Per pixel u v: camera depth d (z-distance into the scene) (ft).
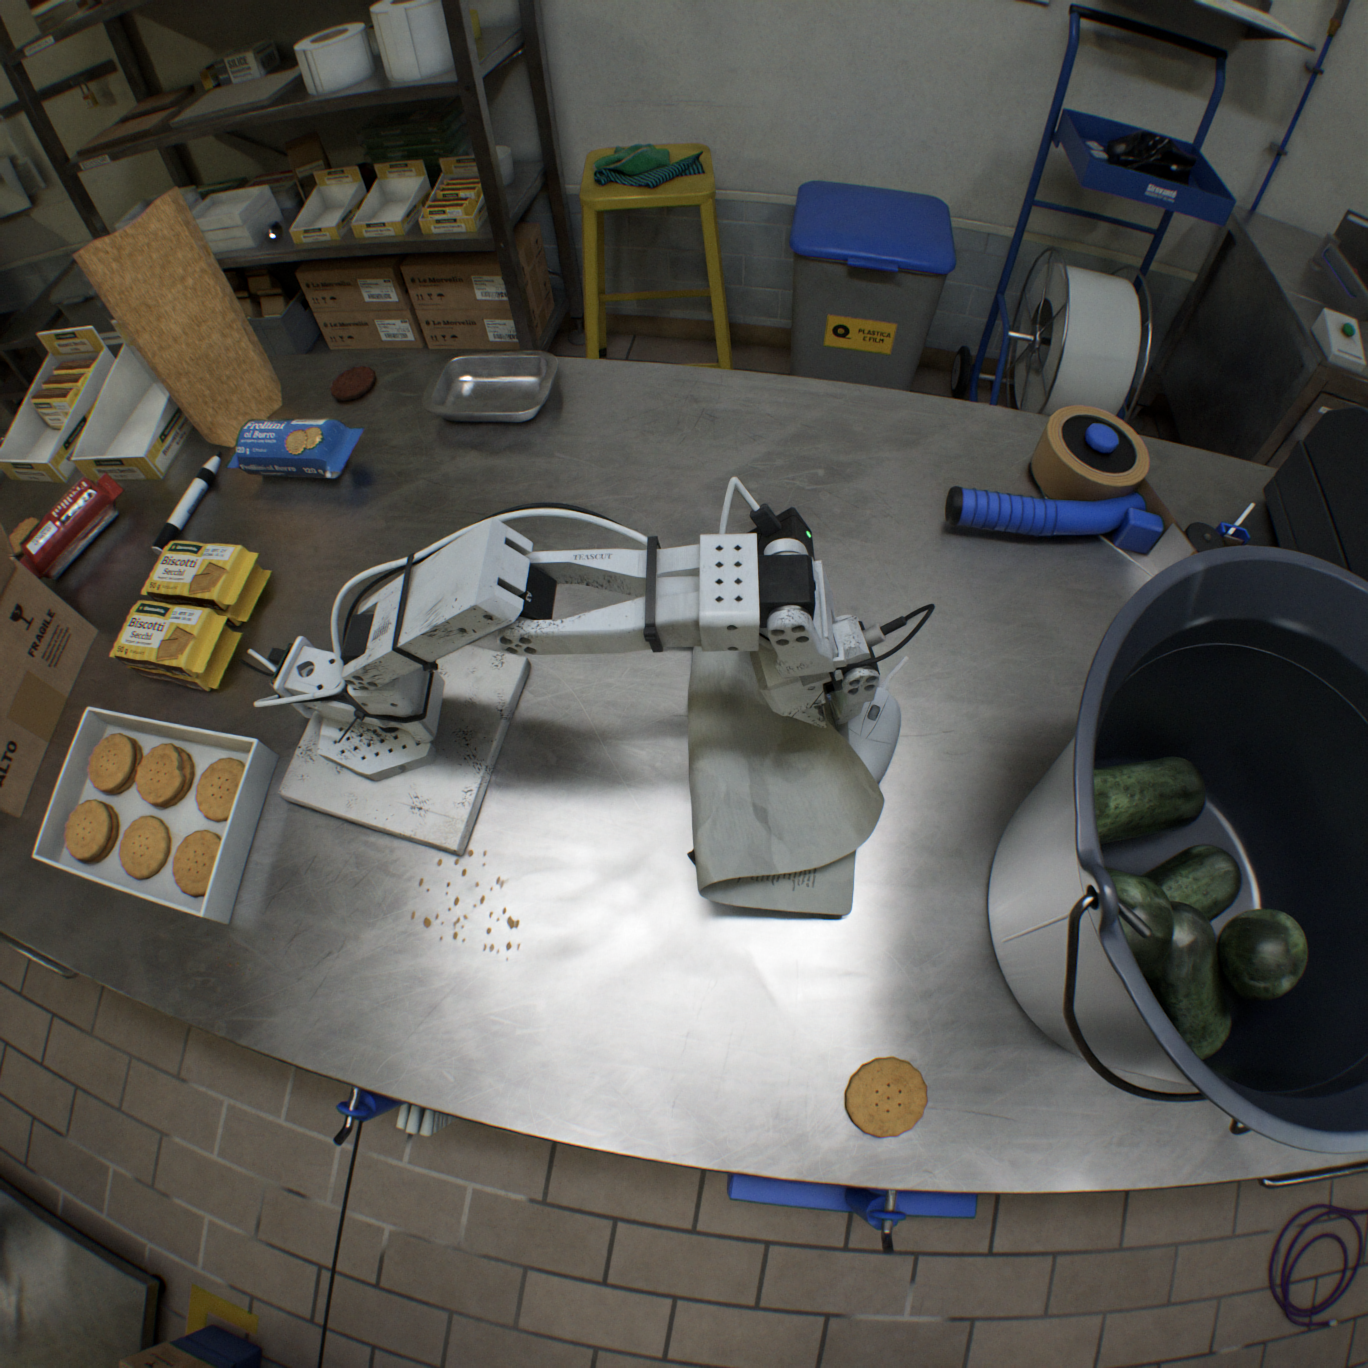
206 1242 3.178
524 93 4.624
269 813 1.682
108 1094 3.557
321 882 1.605
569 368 2.408
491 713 1.762
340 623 1.940
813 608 1.179
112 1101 3.539
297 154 4.572
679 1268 3.314
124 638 1.737
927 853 1.643
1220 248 4.431
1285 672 1.294
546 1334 3.101
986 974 1.510
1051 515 1.951
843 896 1.545
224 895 1.531
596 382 2.370
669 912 1.588
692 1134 1.364
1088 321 4.382
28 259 5.888
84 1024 3.763
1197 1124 1.312
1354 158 3.580
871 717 1.709
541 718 1.807
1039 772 1.730
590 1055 1.441
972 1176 1.303
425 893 1.601
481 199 4.539
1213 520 2.114
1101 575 2.004
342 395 2.351
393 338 5.849
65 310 5.207
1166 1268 3.125
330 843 1.651
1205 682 1.403
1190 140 4.000
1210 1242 3.165
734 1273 3.299
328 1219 3.347
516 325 5.234
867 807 1.512
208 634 1.784
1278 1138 0.698
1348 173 3.704
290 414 2.357
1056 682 1.844
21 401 6.771
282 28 4.009
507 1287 3.230
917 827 1.673
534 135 4.953
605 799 1.711
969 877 1.614
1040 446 2.091
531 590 1.213
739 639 1.183
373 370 2.415
